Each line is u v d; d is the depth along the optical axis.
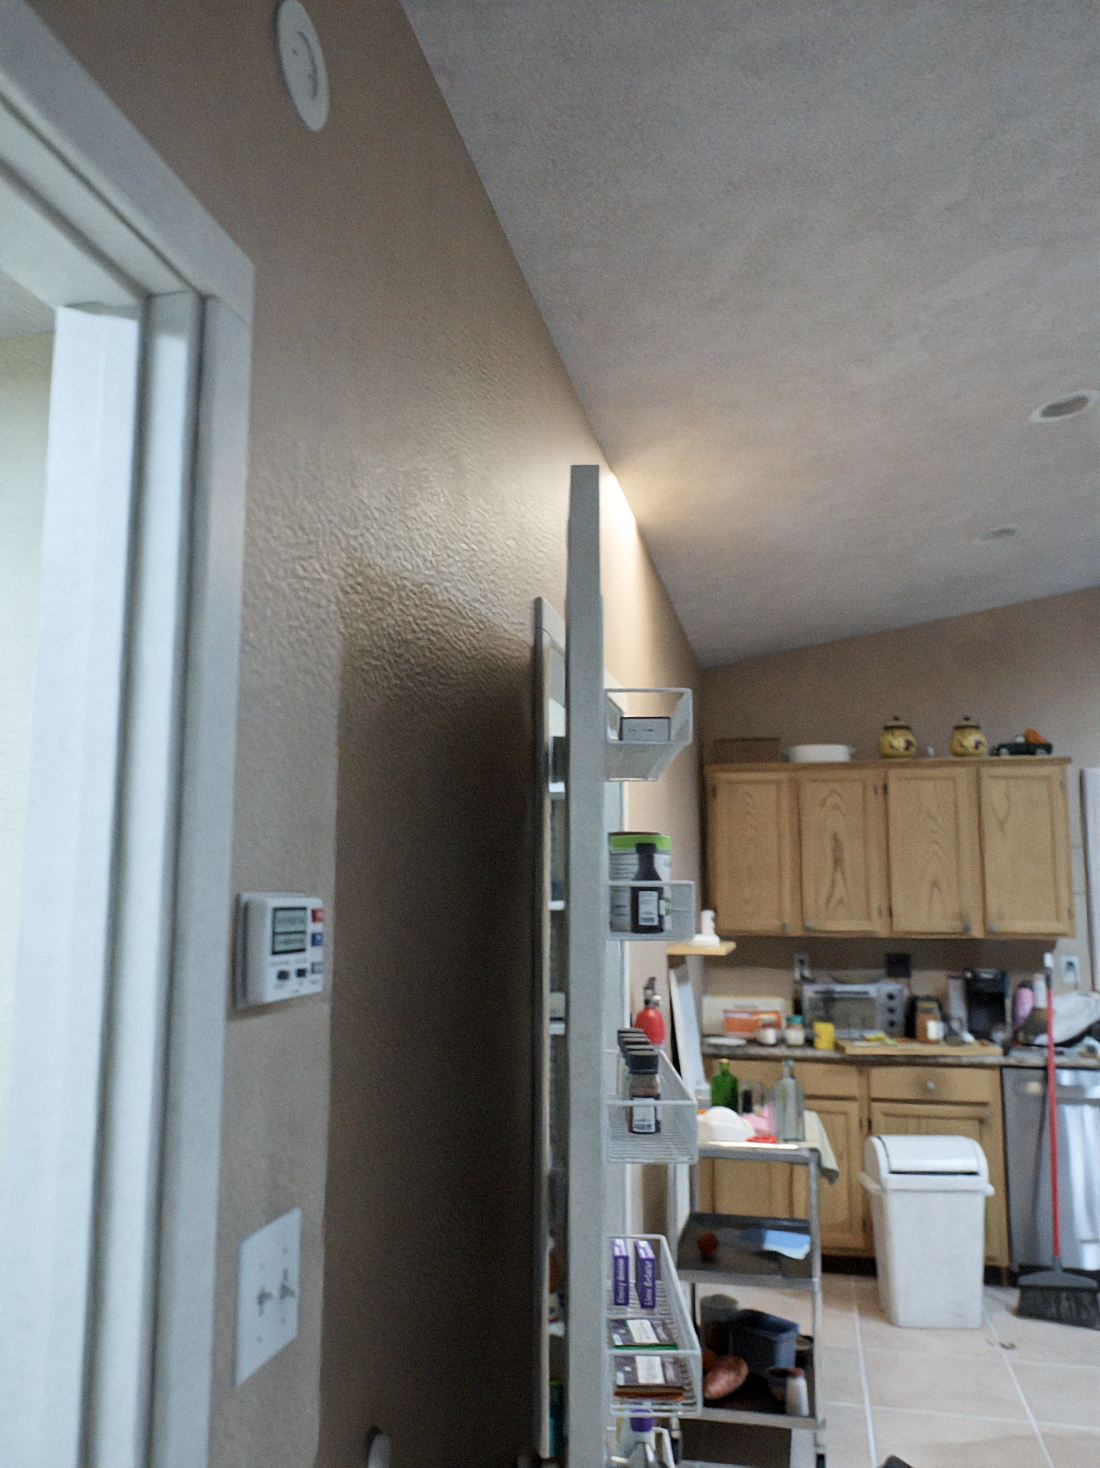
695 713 5.343
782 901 5.204
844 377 2.753
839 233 2.146
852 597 4.845
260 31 1.068
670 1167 3.245
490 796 1.786
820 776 5.241
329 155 1.222
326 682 1.177
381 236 1.372
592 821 1.232
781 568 4.247
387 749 1.346
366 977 1.263
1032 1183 4.552
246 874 0.997
